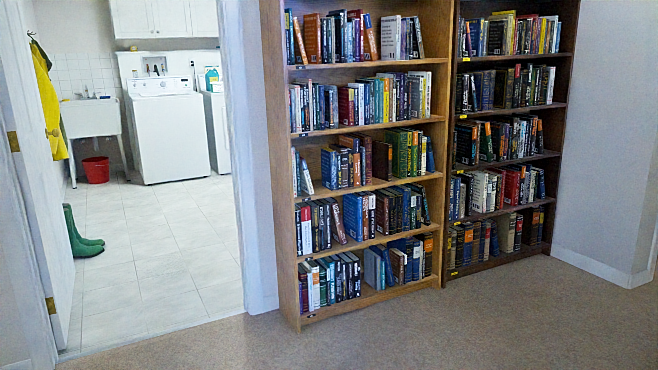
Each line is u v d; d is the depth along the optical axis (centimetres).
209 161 552.3
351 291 241.0
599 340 217.6
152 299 264.4
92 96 519.2
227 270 296.5
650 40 232.0
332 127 211.9
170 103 473.9
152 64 538.0
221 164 513.0
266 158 228.6
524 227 299.9
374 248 252.9
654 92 234.0
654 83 233.4
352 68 235.0
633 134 246.5
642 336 219.7
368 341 221.6
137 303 260.7
